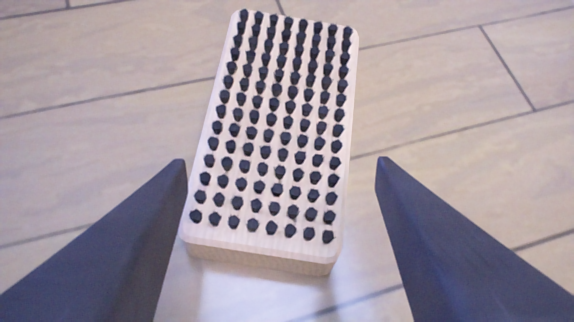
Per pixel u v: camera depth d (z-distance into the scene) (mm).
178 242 200
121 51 243
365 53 258
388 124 238
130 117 226
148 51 245
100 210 203
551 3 290
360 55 257
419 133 237
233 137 201
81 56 240
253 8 266
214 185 189
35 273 95
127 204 123
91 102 228
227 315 188
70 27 248
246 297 192
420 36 268
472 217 218
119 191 208
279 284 196
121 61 240
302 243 181
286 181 193
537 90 257
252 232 190
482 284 91
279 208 181
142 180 211
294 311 191
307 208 188
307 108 204
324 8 271
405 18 273
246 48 223
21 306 86
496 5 285
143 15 256
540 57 269
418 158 230
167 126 225
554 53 271
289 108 204
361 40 262
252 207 181
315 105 211
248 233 181
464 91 252
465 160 232
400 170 143
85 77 234
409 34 267
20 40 241
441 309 94
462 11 280
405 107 244
